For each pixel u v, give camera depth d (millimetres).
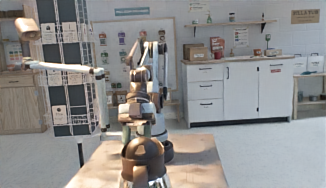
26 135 3746
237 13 3920
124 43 3840
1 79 3626
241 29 3961
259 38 3999
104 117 1022
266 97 3581
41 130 3800
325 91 4140
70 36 1740
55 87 1811
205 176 863
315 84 4165
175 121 4022
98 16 3851
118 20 3839
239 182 2227
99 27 3854
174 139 1203
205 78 3501
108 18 3861
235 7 3903
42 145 3325
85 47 1862
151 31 3894
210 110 3584
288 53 4058
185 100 3830
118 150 1113
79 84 1814
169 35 3914
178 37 3950
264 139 3128
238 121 3712
